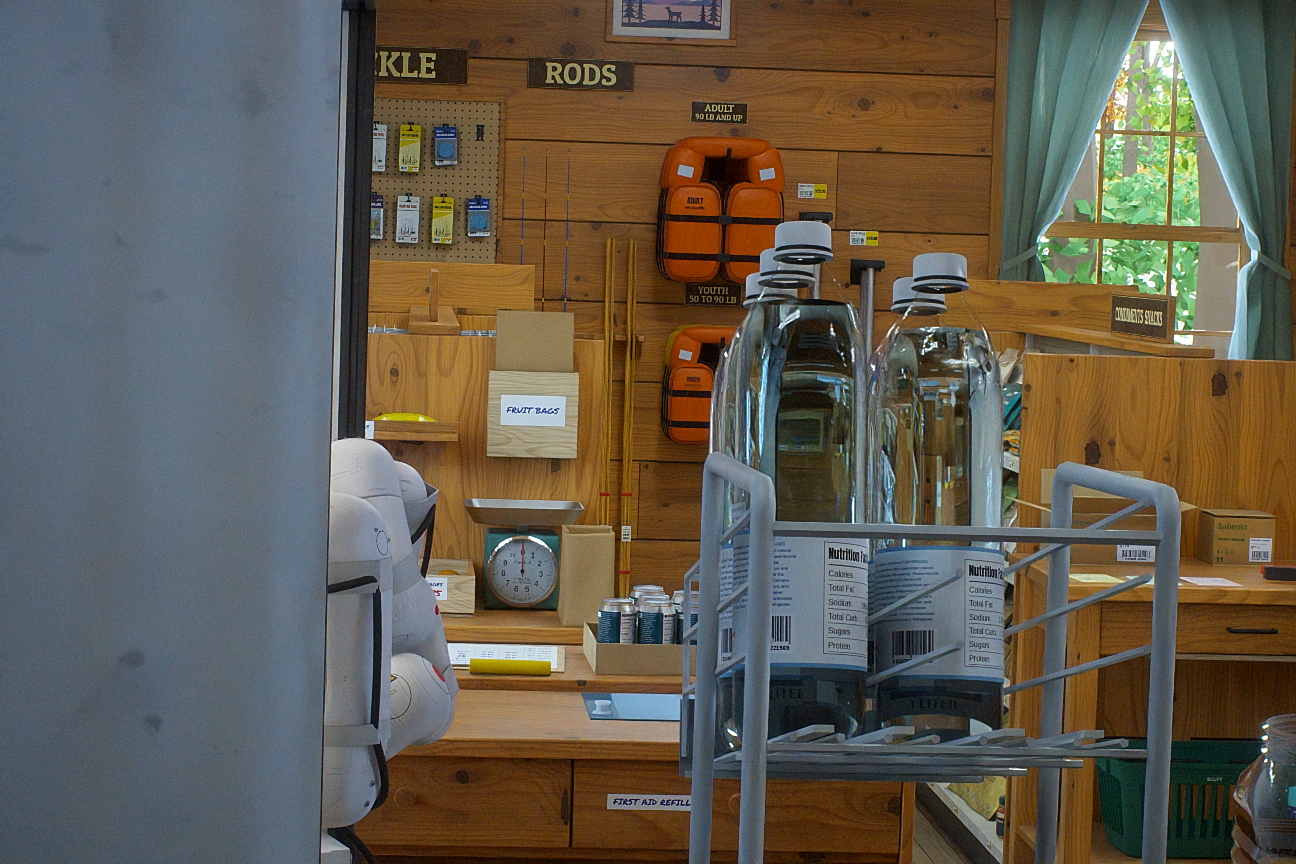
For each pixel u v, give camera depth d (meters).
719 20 10.598
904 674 1.756
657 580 10.729
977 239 10.734
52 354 2.084
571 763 4.714
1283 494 7.250
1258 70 10.628
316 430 2.100
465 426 7.089
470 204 10.529
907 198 10.705
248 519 2.106
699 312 10.676
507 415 7.042
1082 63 10.593
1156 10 10.708
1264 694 7.280
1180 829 7.064
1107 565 6.967
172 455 2.097
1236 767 6.787
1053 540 1.458
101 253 2.082
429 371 7.074
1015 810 7.166
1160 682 1.464
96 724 2.105
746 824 1.454
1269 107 10.685
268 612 2.112
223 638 2.108
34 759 2.103
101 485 2.094
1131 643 6.610
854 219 10.696
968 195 10.721
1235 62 10.685
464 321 8.852
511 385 7.039
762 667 1.449
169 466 2.098
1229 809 7.293
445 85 10.555
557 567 6.901
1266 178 10.651
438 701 2.844
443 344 7.072
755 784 1.452
